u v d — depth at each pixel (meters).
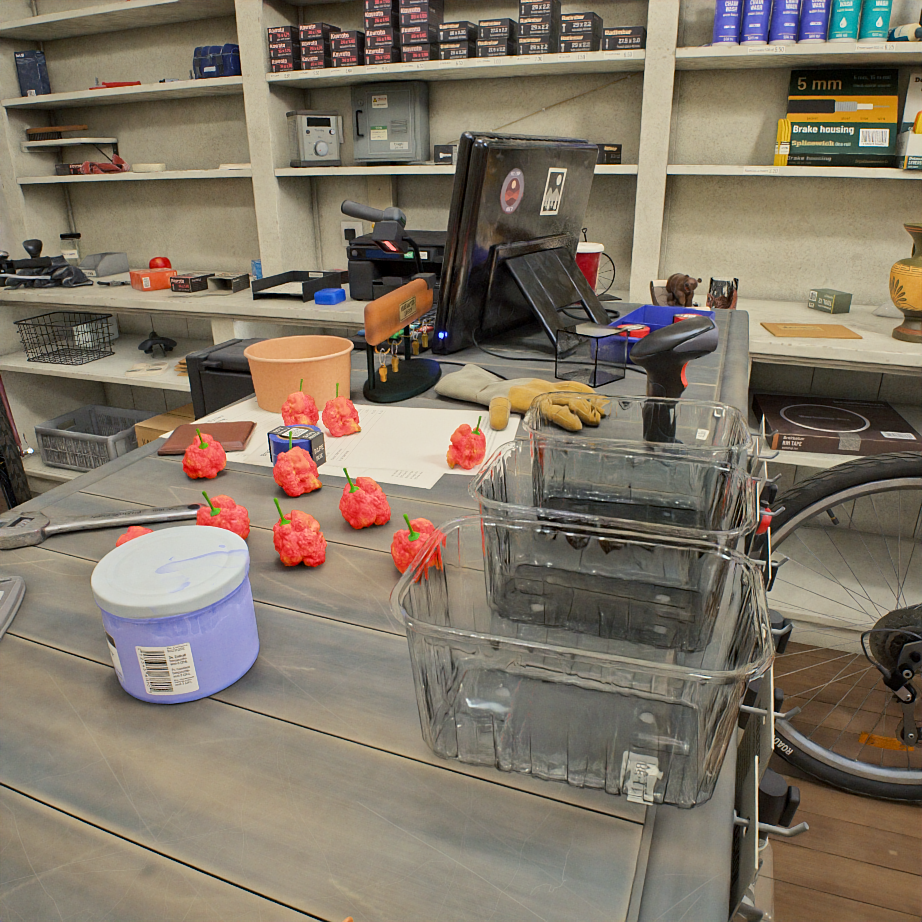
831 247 1.978
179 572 0.438
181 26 2.427
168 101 2.554
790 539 2.195
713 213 2.057
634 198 2.119
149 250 2.831
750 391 2.174
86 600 0.545
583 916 0.310
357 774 0.388
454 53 1.915
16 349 2.768
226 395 1.224
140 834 0.350
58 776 0.384
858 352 1.527
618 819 0.358
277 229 2.281
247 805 0.368
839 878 1.240
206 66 2.208
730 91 1.925
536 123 2.139
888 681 1.255
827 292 1.888
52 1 2.570
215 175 2.293
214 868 0.333
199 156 2.592
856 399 2.096
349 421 0.861
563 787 0.378
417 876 0.330
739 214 2.033
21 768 0.389
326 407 0.867
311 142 2.164
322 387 0.944
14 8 2.539
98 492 0.729
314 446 0.768
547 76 2.078
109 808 0.365
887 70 1.743
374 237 1.621
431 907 0.315
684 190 2.062
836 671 1.766
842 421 1.788
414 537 0.558
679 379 0.771
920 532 2.173
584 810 0.364
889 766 1.476
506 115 2.161
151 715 0.430
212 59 2.181
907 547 2.137
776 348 1.586
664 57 1.719
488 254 1.180
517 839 0.348
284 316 2.021
